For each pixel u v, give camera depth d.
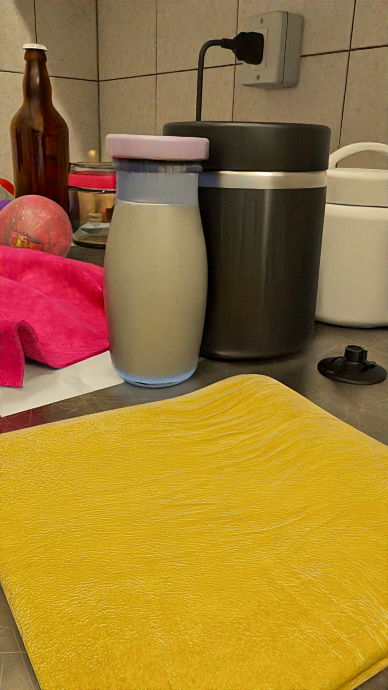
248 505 0.196
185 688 0.128
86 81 1.093
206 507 0.194
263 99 0.778
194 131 0.298
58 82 1.061
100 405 0.279
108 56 1.063
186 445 0.232
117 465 0.215
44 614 0.145
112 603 0.149
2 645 0.145
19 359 0.290
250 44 0.694
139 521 0.184
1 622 0.152
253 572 0.164
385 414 0.280
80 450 0.223
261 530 0.183
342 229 0.388
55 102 1.068
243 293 0.317
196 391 0.277
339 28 0.665
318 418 0.258
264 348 0.330
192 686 0.128
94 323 0.390
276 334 0.329
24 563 0.162
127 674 0.130
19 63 1.009
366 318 0.403
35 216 0.517
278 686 0.131
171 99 0.938
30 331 0.292
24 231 0.513
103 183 0.643
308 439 0.237
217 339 0.328
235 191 0.299
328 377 0.321
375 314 0.403
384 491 0.202
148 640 0.138
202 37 0.852
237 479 0.211
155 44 0.945
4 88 1.006
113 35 1.037
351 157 0.684
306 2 0.694
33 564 0.162
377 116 0.647
